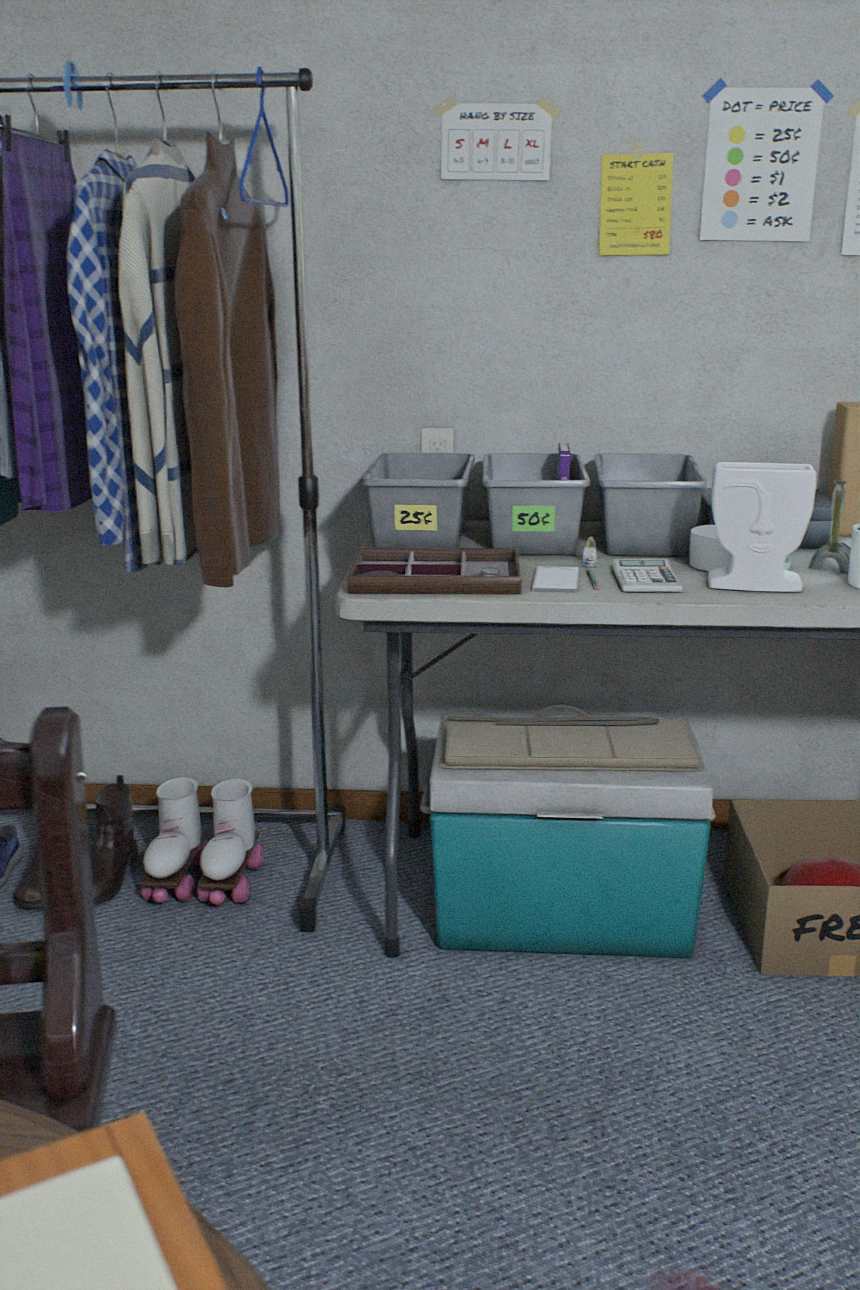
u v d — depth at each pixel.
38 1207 0.618
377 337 2.504
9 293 2.058
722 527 2.031
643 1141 1.839
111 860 2.559
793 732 2.720
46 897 1.280
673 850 2.216
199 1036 2.090
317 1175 1.778
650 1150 1.820
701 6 2.260
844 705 2.689
